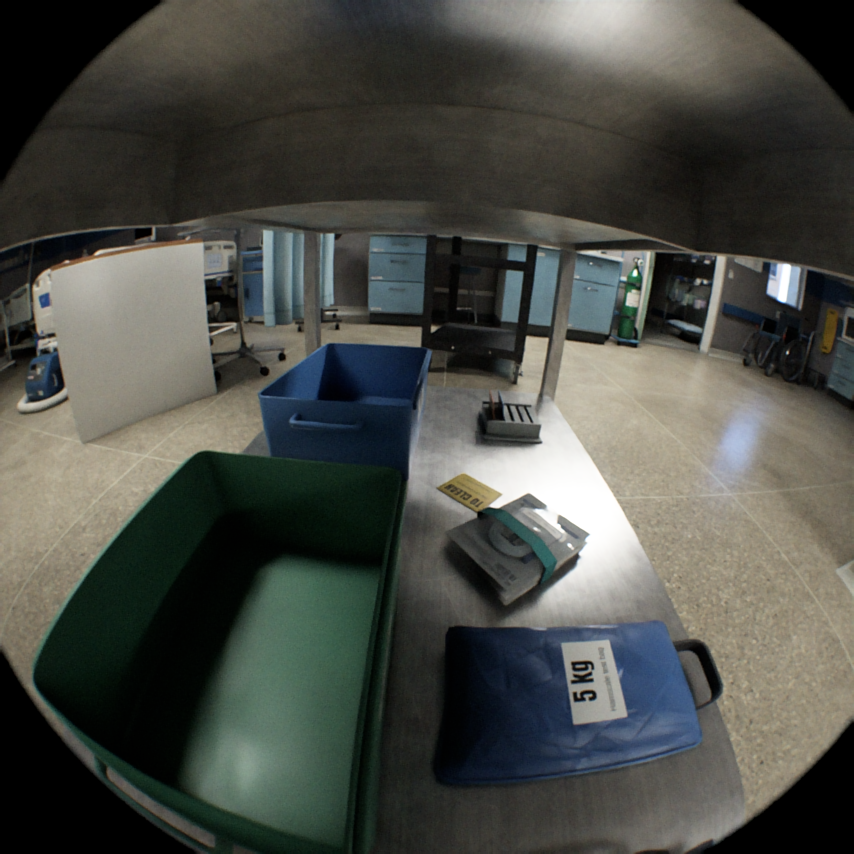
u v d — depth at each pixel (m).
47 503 0.629
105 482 0.817
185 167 0.314
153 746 0.137
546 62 0.189
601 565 0.451
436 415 0.875
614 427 1.534
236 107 0.247
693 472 1.195
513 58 0.192
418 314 3.219
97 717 0.105
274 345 2.444
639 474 1.173
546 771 0.181
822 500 0.969
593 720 0.200
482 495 0.591
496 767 0.181
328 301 2.279
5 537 0.402
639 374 2.452
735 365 3.553
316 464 0.384
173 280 1.184
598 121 0.289
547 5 0.109
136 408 1.195
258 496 0.404
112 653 0.170
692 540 0.845
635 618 0.362
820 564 0.652
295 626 0.328
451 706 0.247
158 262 1.090
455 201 0.358
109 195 0.216
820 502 0.958
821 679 0.305
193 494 0.358
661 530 0.893
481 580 0.424
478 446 0.749
